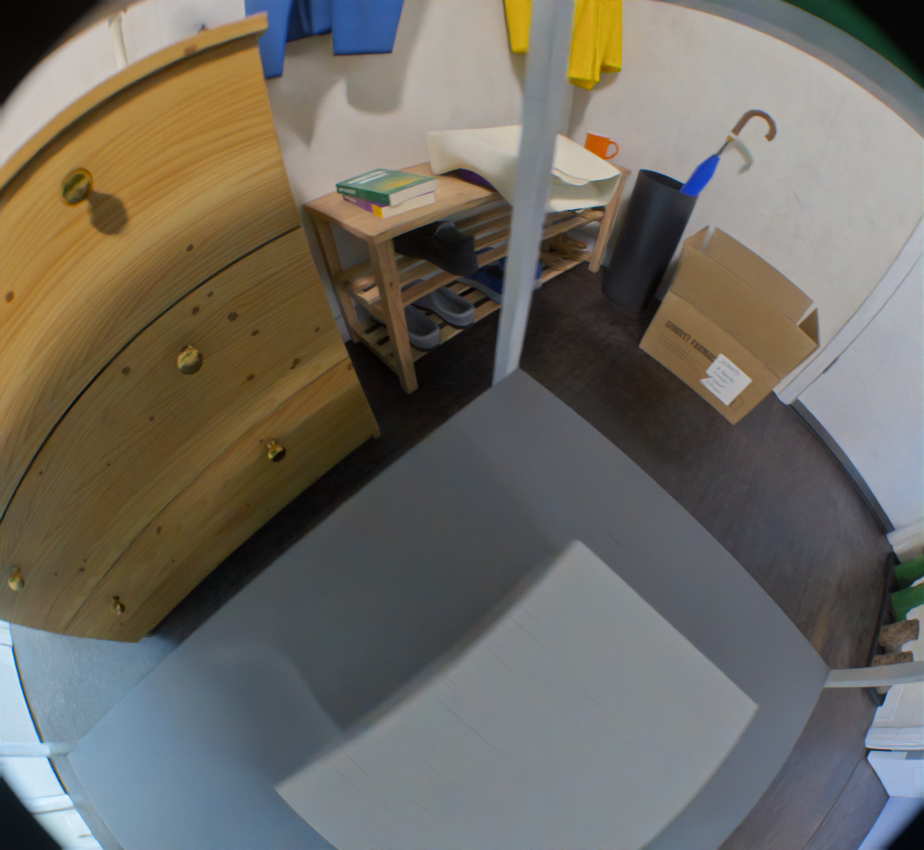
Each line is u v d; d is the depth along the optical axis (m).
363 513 0.457
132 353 0.220
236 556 0.613
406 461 0.498
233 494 0.482
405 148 0.592
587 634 0.223
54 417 0.155
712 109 0.450
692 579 0.412
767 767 0.216
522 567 0.427
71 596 0.225
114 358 0.204
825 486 0.724
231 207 0.217
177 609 0.526
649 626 0.223
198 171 0.162
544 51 0.150
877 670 0.166
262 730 0.283
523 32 0.371
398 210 0.470
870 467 0.634
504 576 0.421
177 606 0.530
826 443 0.791
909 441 0.442
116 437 0.246
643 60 0.449
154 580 0.403
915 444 0.418
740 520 0.681
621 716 0.187
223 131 0.149
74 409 0.178
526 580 0.344
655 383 0.885
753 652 0.341
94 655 0.381
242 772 0.236
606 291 1.053
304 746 0.282
